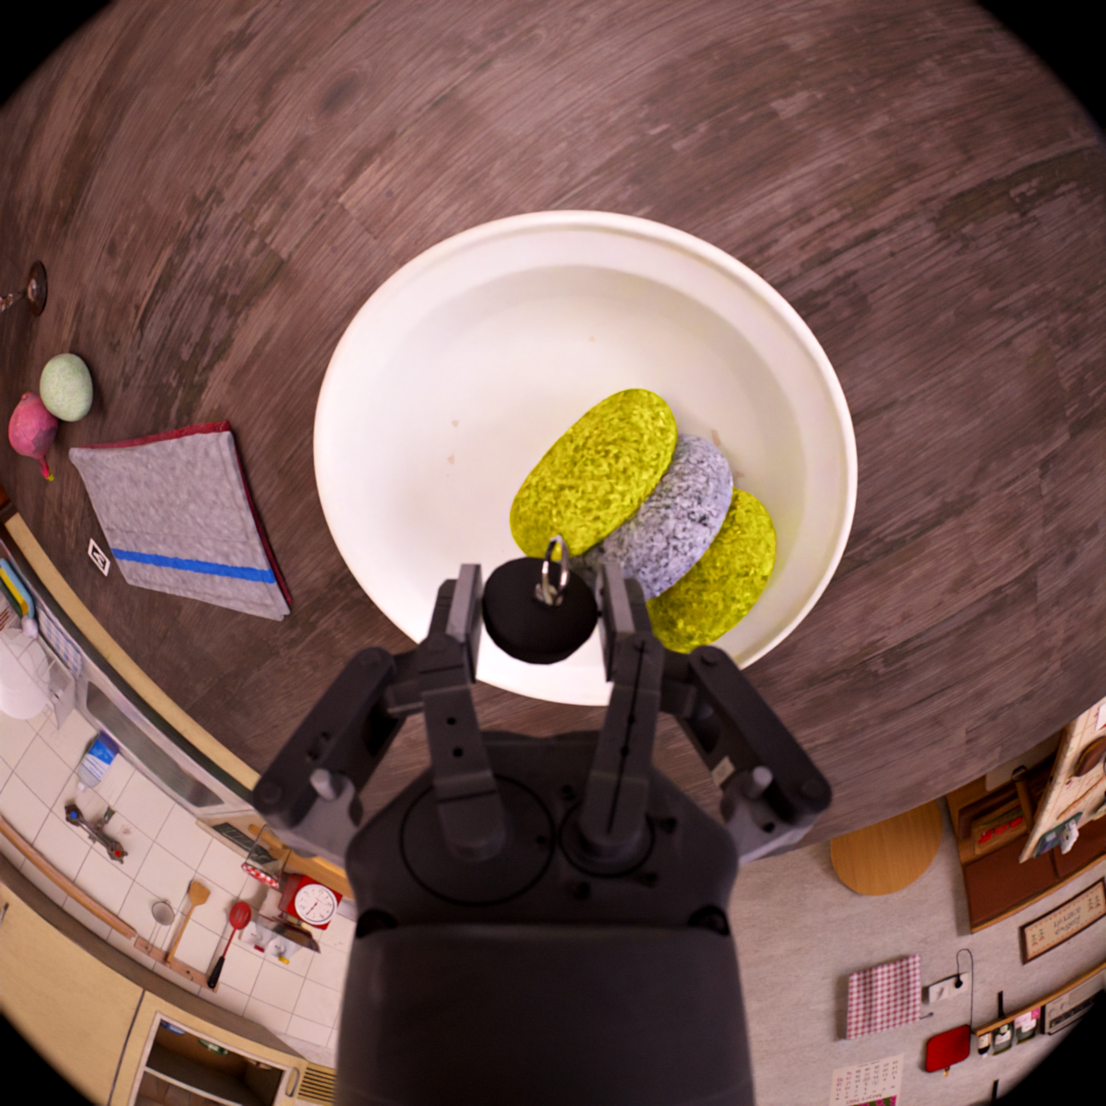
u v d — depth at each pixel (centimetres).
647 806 9.7
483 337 25.7
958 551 28.1
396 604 32.7
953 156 13.7
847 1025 100.7
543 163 20.5
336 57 16.4
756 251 21.3
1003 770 97.9
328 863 86.2
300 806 9.6
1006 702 35.3
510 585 17.0
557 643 16.0
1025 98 7.5
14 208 19.4
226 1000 77.0
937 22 7.1
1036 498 23.8
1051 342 17.5
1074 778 53.5
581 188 21.1
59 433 37.3
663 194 20.6
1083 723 44.3
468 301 22.2
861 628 33.6
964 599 30.1
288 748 10.5
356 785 11.9
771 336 19.5
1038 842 72.5
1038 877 85.7
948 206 15.9
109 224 22.9
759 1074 106.0
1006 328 18.6
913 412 23.9
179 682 60.8
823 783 9.6
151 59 13.2
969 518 26.5
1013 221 14.3
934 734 39.4
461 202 22.4
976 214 15.3
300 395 30.9
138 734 94.9
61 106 12.9
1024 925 77.9
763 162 18.2
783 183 18.6
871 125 14.7
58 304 27.5
